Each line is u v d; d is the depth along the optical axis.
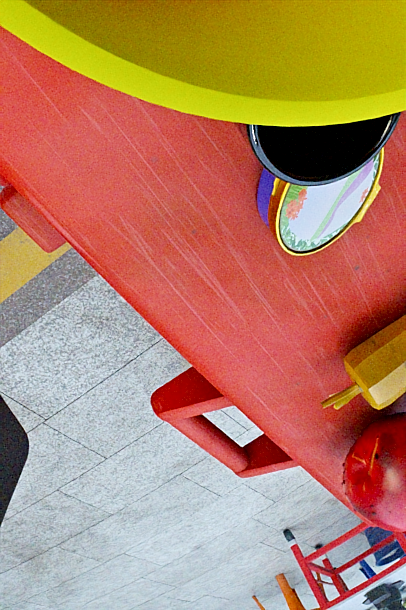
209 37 0.060
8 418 0.077
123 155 0.190
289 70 0.054
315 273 0.245
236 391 0.273
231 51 0.057
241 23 0.067
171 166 0.197
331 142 0.148
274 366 0.269
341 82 0.052
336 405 0.266
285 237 0.203
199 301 0.233
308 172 0.140
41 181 0.187
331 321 0.265
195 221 0.212
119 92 0.178
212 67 0.051
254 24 0.066
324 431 0.316
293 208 0.197
